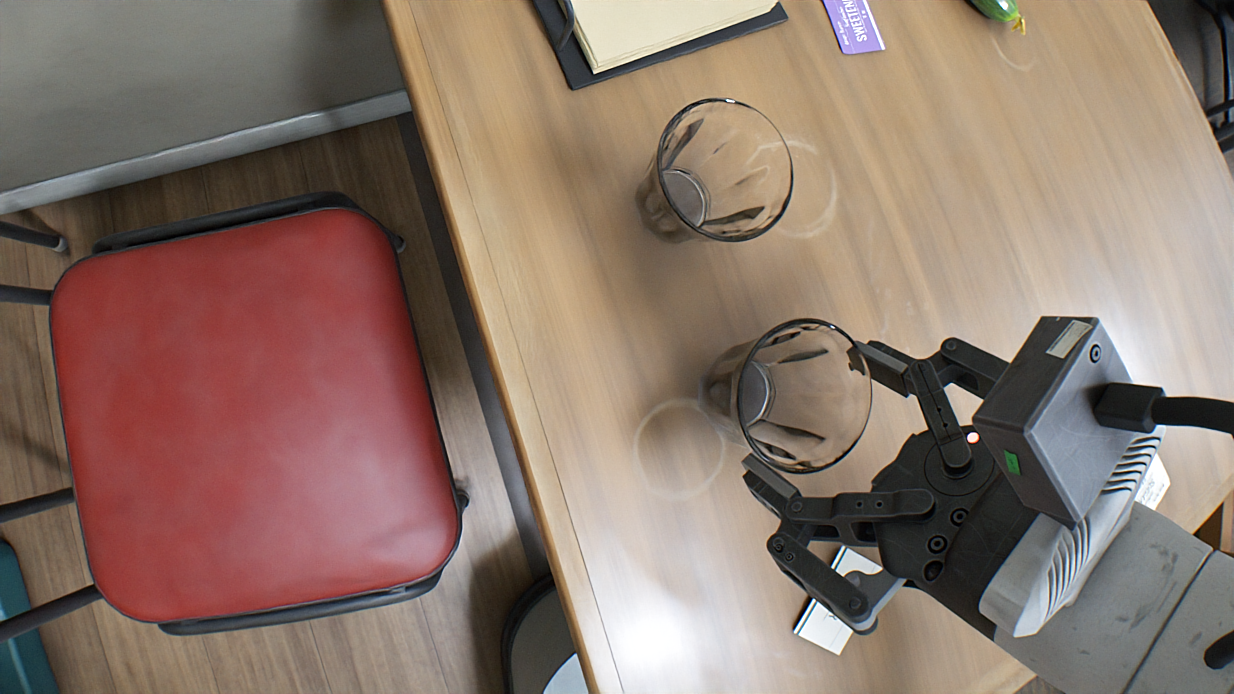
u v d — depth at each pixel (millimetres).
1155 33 476
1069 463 121
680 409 376
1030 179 425
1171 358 357
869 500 233
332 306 671
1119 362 127
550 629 762
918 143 439
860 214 420
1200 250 390
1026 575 134
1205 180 414
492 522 974
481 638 896
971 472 215
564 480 362
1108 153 430
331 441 614
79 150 1029
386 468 609
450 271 1136
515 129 448
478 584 934
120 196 1190
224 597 560
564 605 341
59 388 648
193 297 673
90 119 944
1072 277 392
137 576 563
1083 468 120
